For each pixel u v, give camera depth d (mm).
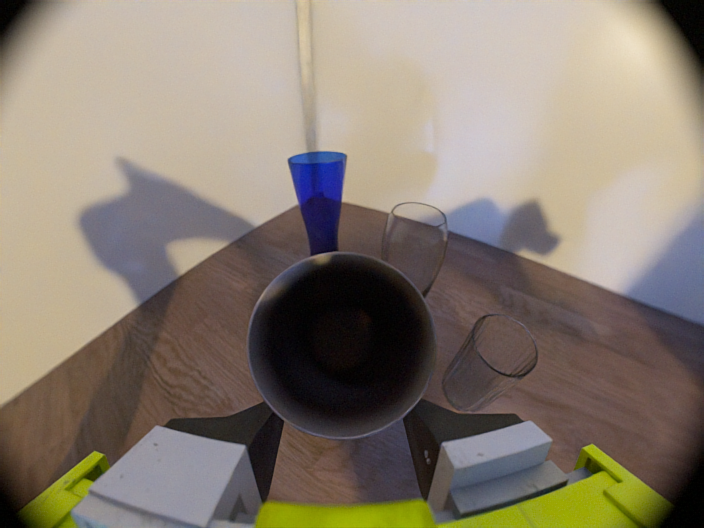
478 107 320
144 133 247
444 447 55
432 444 63
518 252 418
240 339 283
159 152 279
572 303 298
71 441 142
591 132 229
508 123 305
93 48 149
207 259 431
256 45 324
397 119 421
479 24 236
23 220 152
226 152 387
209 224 415
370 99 424
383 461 168
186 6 202
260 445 67
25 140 133
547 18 183
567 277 353
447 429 65
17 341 163
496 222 419
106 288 265
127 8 154
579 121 232
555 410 176
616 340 226
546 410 178
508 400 198
